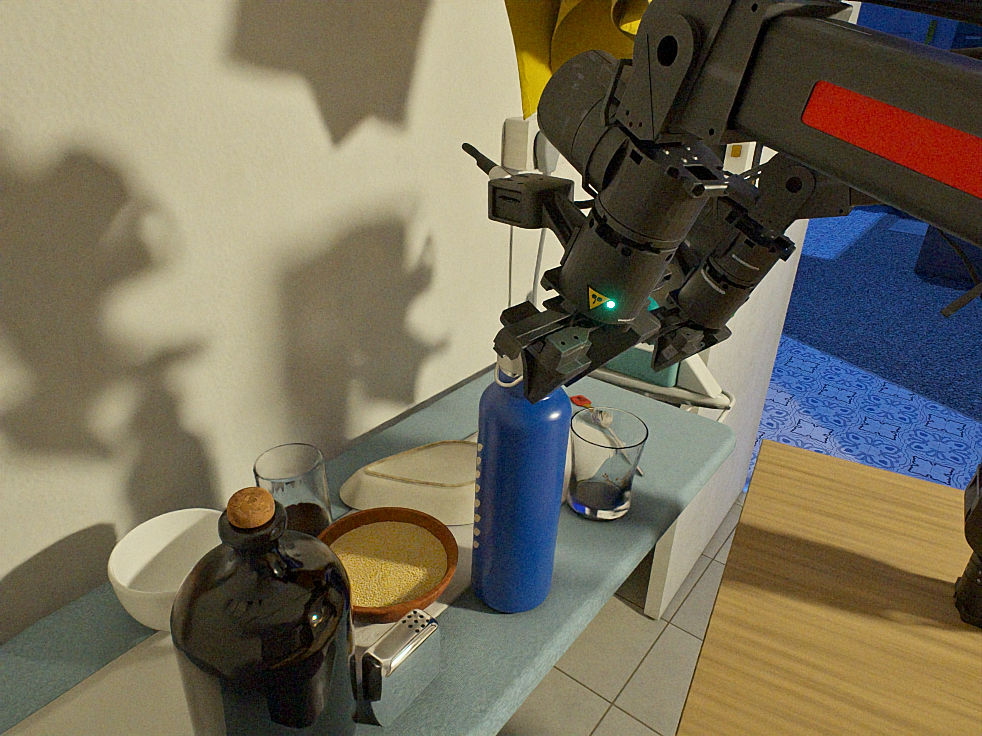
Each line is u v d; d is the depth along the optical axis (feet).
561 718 4.769
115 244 1.809
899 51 0.784
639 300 1.334
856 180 0.840
